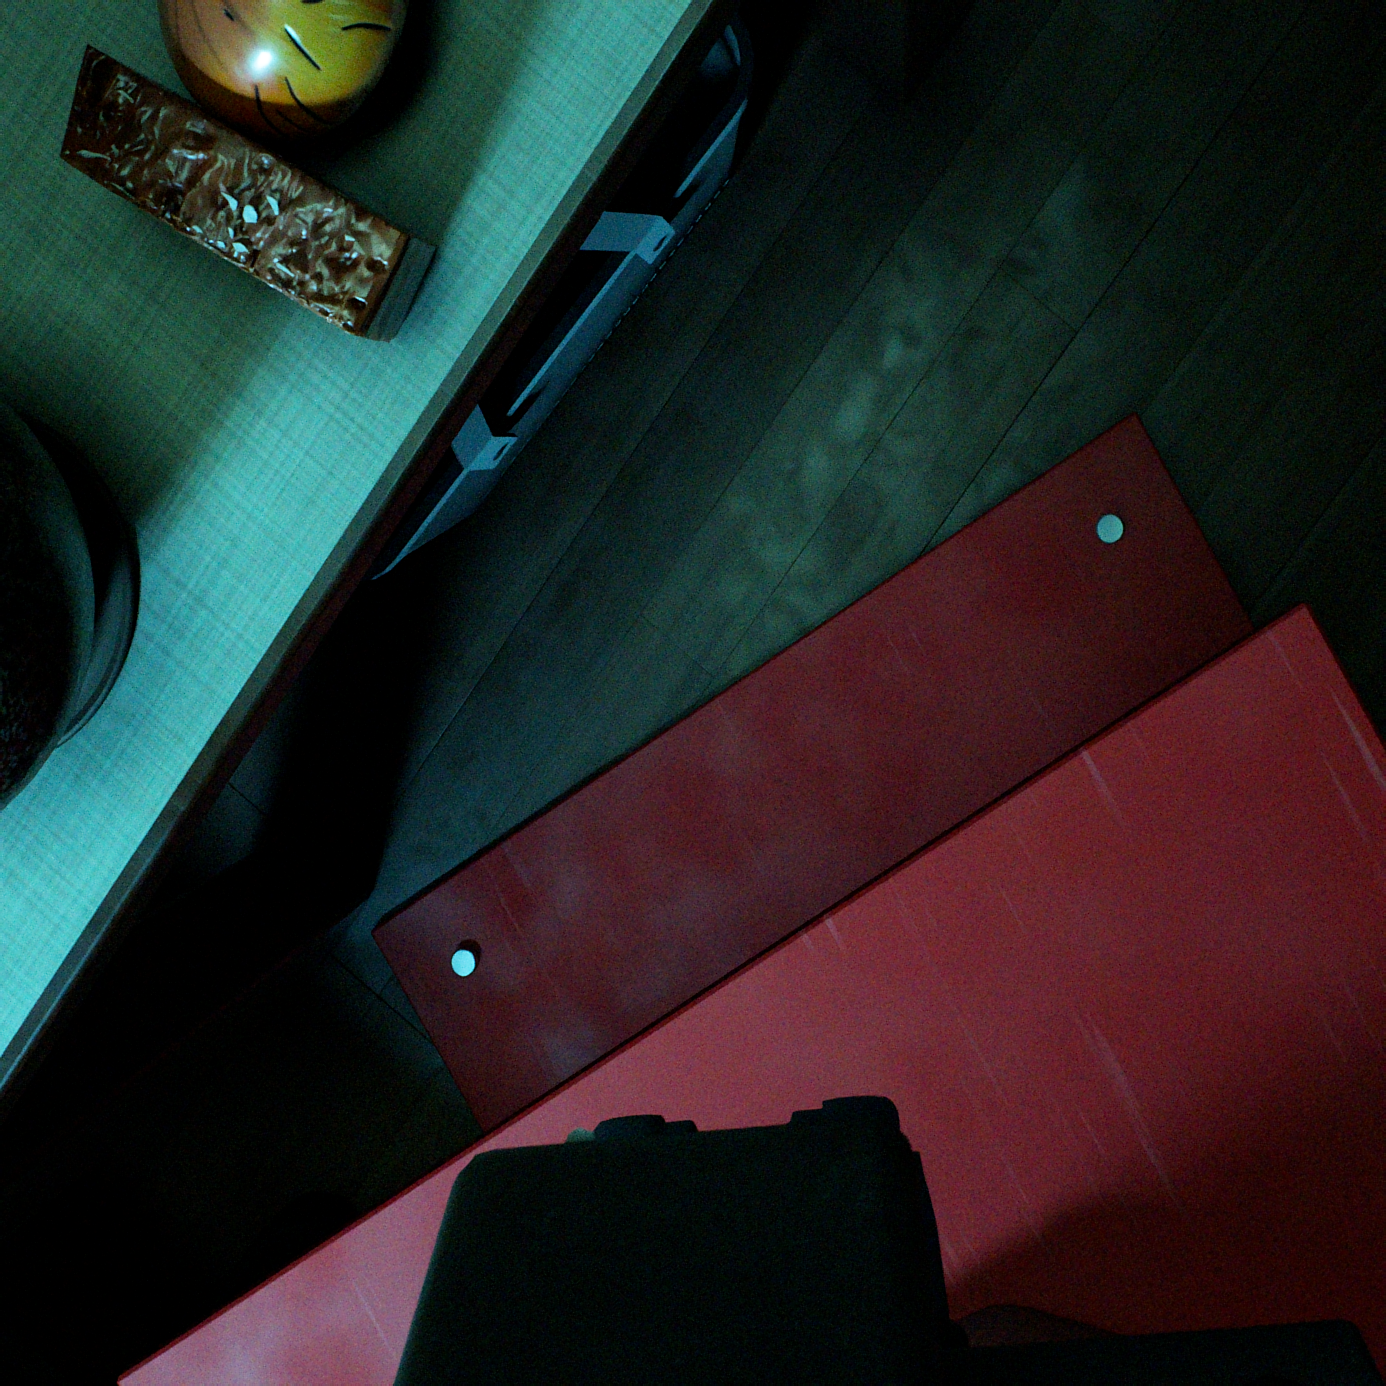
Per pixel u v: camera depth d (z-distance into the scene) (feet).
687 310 4.255
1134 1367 0.456
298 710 4.434
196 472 1.911
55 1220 4.611
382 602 4.390
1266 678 2.130
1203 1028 2.171
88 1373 3.765
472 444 3.382
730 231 4.230
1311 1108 2.165
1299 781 2.136
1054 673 4.190
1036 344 4.177
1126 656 4.170
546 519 4.331
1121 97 4.113
